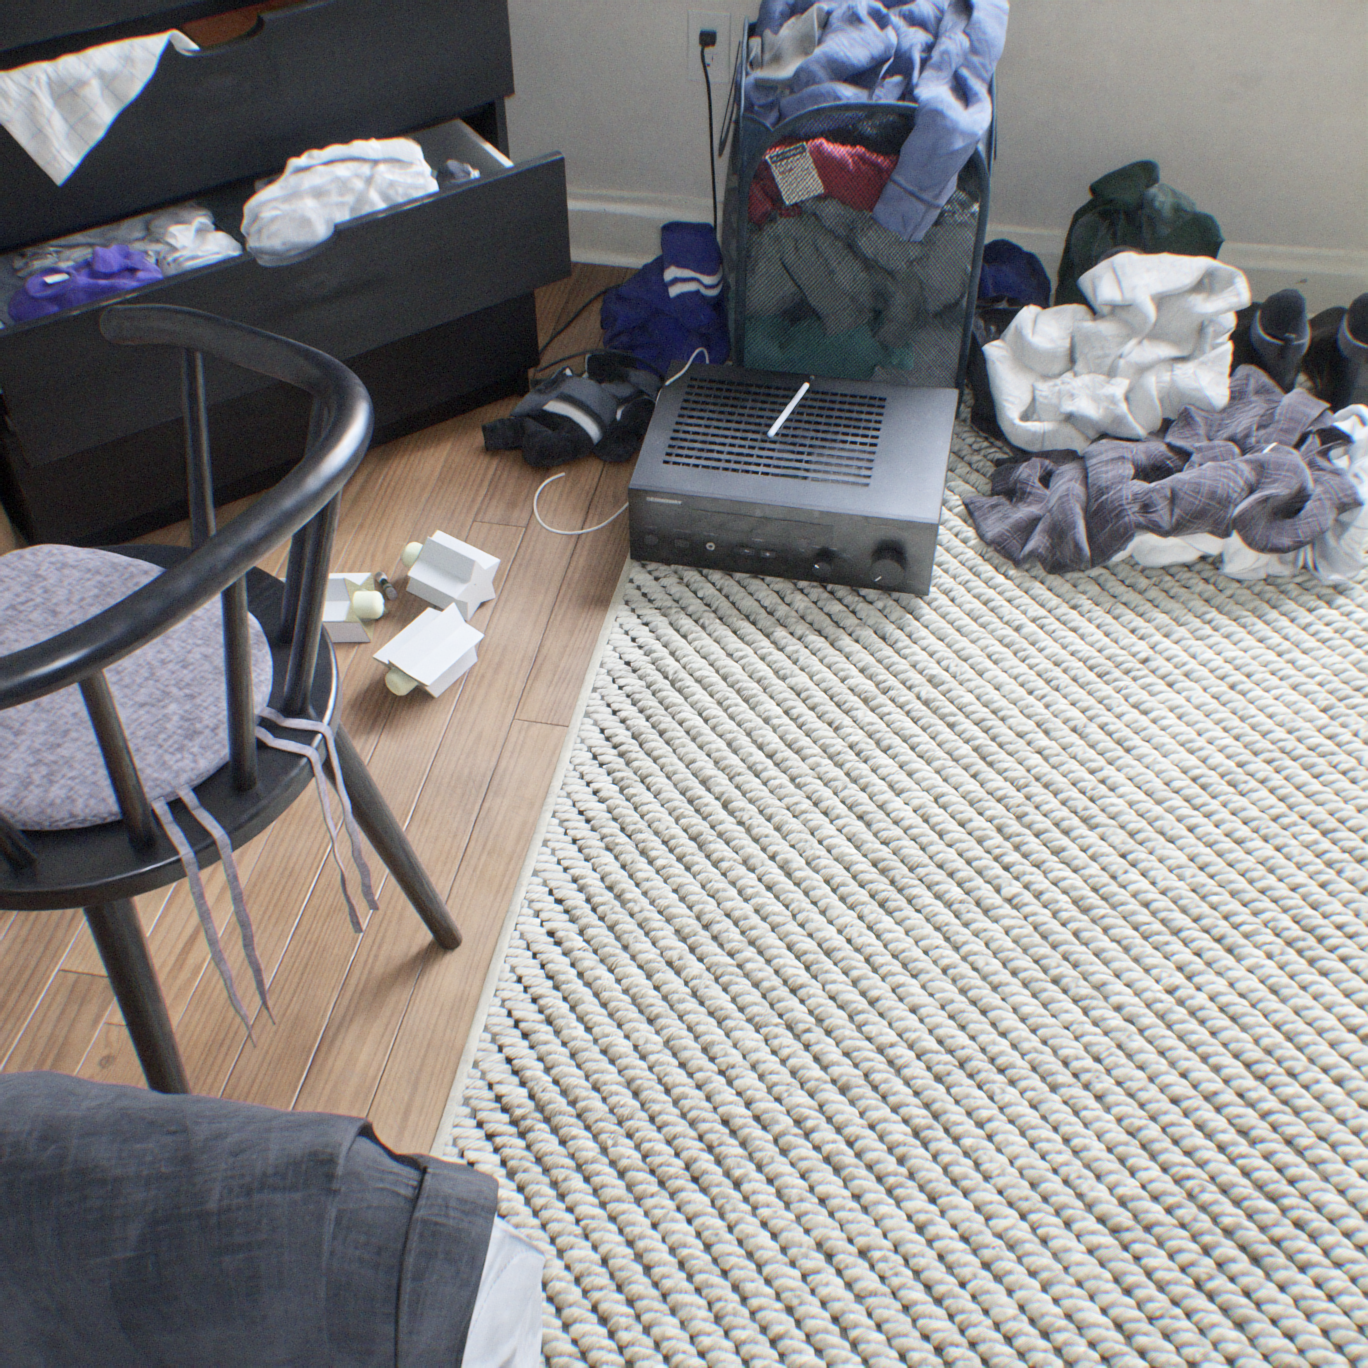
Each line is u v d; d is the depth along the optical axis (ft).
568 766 7.575
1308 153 9.269
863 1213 6.158
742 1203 6.158
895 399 8.584
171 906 7.100
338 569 8.521
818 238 8.370
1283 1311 5.890
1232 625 8.161
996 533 8.453
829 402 8.828
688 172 10.004
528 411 9.086
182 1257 3.226
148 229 7.881
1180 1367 5.776
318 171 7.578
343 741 6.096
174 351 7.498
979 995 6.745
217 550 4.649
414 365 8.743
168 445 8.227
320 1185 3.231
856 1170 6.224
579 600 8.348
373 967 6.875
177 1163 3.287
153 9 7.101
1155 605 8.310
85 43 7.182
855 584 8.270
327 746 5.750
